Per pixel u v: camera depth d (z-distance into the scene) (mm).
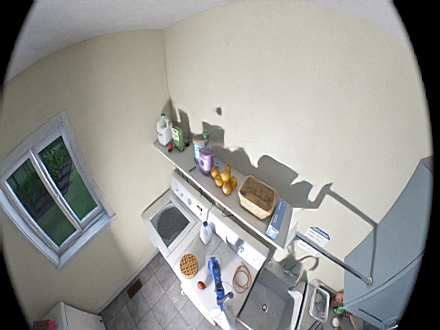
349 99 320
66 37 259
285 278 937
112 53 627
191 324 1225
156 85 1059
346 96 326
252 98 670
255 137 762
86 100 591
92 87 599
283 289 963
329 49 305
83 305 772
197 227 1301
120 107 849
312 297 710
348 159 401
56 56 294
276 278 980
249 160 865
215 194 814
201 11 601
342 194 469
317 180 565
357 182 387
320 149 503
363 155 334
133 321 1106
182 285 1025
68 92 454
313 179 582
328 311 592
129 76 816
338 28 237
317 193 587
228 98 779
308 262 786
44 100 313
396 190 205
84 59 473
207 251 1128
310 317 619
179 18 687
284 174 712
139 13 462
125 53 710
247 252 1026
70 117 519
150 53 880
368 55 186
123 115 895
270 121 652
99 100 679
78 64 450
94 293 930
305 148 563
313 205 628
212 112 920
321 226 621
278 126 630
